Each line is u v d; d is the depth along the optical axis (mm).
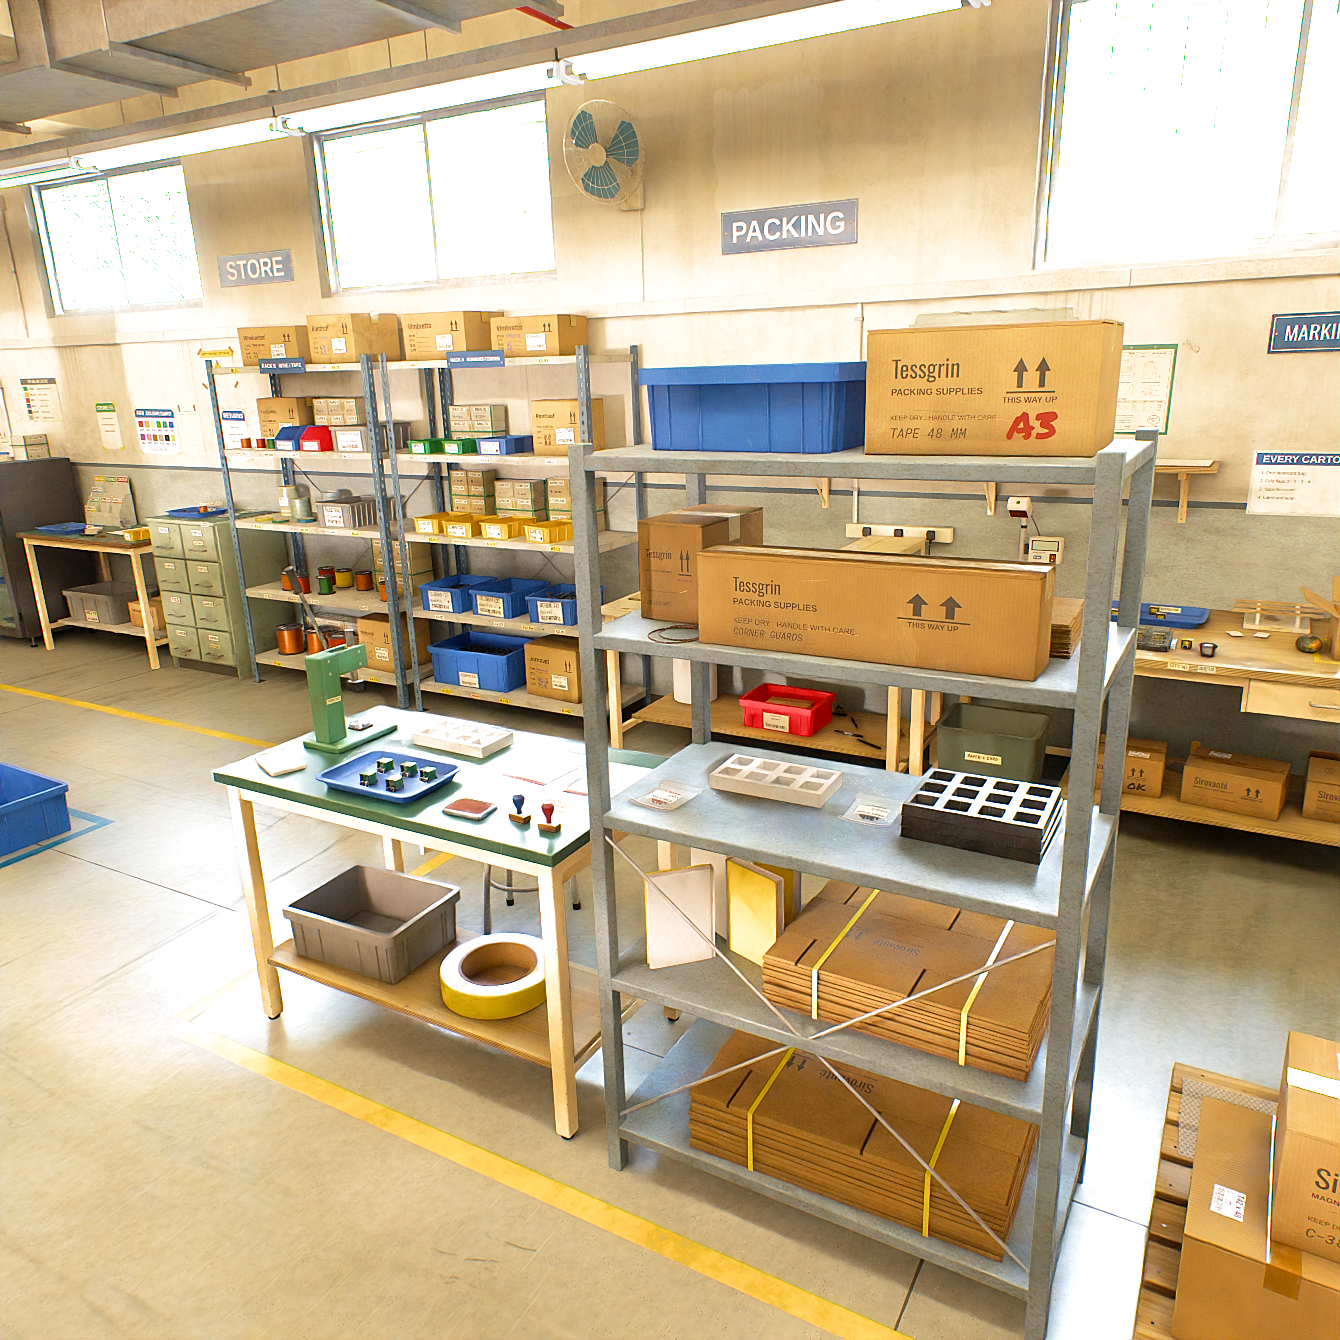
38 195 6822
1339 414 3576
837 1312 1986
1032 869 1824
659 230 4636
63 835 4166
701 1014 2103
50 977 3181
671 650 1908
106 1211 2286
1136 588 1898
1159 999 2905
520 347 4688
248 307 6028
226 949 3301
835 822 2030
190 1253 2169
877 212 4153
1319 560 3716
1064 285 3853
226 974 3164
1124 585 1906
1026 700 1605
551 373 5116
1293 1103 1691
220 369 5605
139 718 5562
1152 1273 1903
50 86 3504
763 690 4712
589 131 4384
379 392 5703
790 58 4166
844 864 1861
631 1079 2642
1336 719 3116
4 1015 3000
